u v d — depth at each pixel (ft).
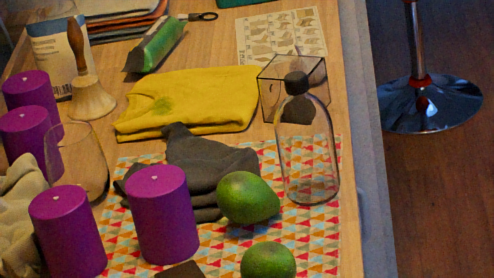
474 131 11.268
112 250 4.933
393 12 13.971
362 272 4.549
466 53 12.735
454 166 10.781
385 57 12.958
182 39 6.748
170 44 6.536
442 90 11.730
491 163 10.719
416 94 11.665
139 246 4.928
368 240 8.419
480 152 10.917
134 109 6.006
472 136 11.193
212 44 6.620
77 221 4.642
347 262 4.620
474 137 11.171
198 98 5.914
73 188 4.761
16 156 5.412
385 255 8.481
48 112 5.799
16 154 5.405
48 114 5.454
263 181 4.838
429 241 9.824
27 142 5.370
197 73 6.130
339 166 5.233
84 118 6.038
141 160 5.568
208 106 5.795
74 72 6.191
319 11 6.785
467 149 11.002
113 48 6.799
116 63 6.609
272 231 4.871
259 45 6.503
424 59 11.590
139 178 4.747
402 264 9.608
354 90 7.827
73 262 4.701
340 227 4.816
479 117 11.485
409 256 9.688
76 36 5.912
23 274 4.798
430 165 10.865
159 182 4.695
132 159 5.590
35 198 4.754
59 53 6.148
